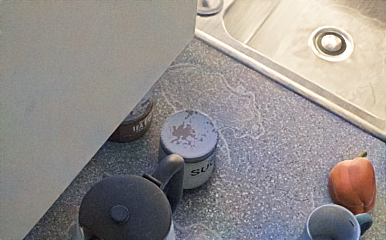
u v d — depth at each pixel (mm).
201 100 1509
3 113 599
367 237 1390
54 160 721
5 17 537
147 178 1171
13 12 543
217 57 1561
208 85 1527
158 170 1192
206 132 1362
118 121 809
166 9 772
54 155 715
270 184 1429
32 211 734
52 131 687
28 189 703
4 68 568
